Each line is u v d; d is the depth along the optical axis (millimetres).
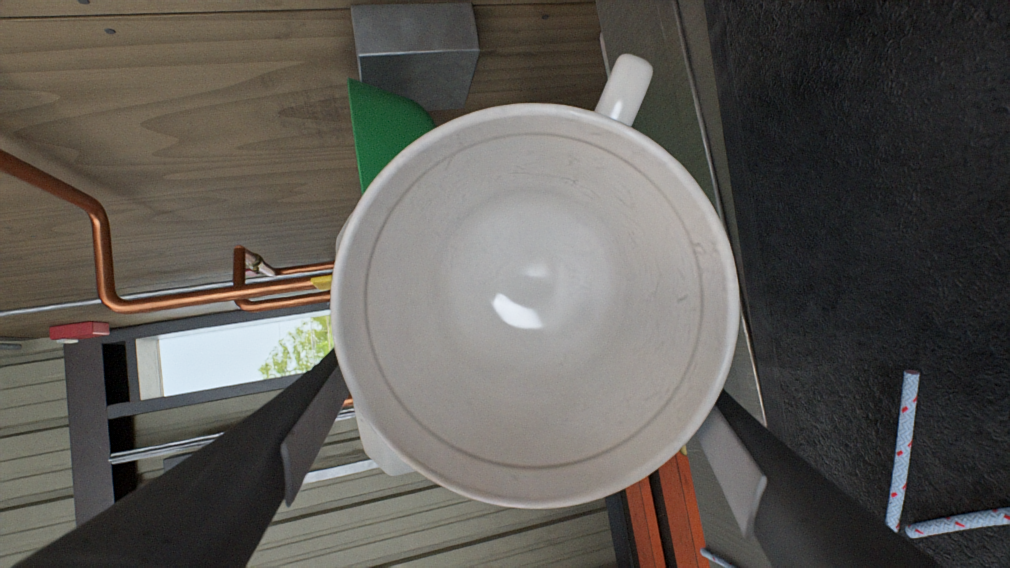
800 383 179
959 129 120
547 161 133
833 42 148
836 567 74
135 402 2247
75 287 1386
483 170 135
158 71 519
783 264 179
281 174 843
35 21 426
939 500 137
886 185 139
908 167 133
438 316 158
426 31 478
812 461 178
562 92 720
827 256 160
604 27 289
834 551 76
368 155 380
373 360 123
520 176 143
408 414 124
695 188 107
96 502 2166
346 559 2502
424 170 119
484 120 108
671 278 132
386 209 119
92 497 2166
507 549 2656
